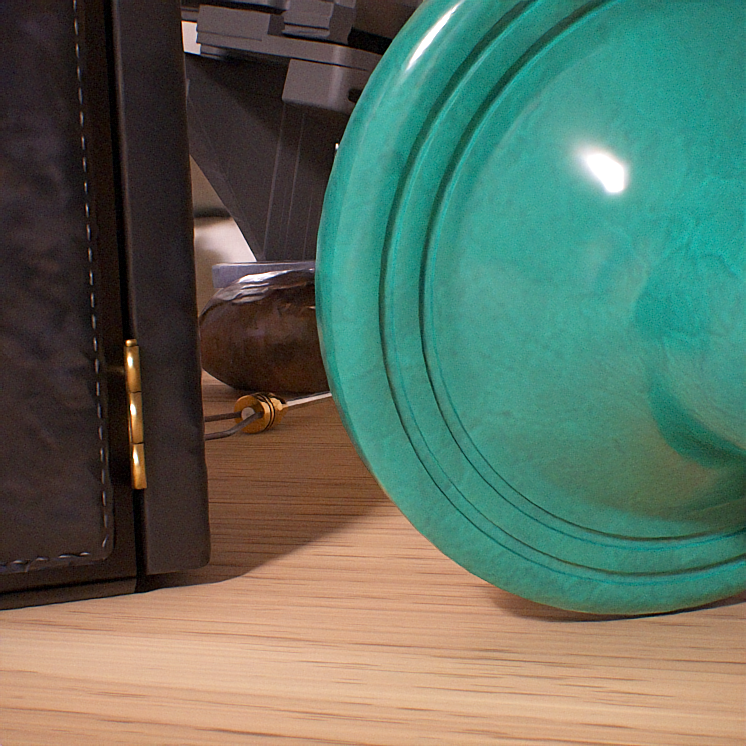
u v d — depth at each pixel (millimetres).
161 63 271
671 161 212
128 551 276
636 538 244
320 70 474
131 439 273
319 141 599
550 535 238
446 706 212
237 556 305
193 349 277
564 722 204
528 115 218
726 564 251
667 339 207
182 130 274
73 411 269
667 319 206
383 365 222
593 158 215
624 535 242
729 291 199
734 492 243
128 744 203
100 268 270
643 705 209
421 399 226
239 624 257
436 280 221
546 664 228
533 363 222
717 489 239
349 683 224
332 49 470
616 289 213
